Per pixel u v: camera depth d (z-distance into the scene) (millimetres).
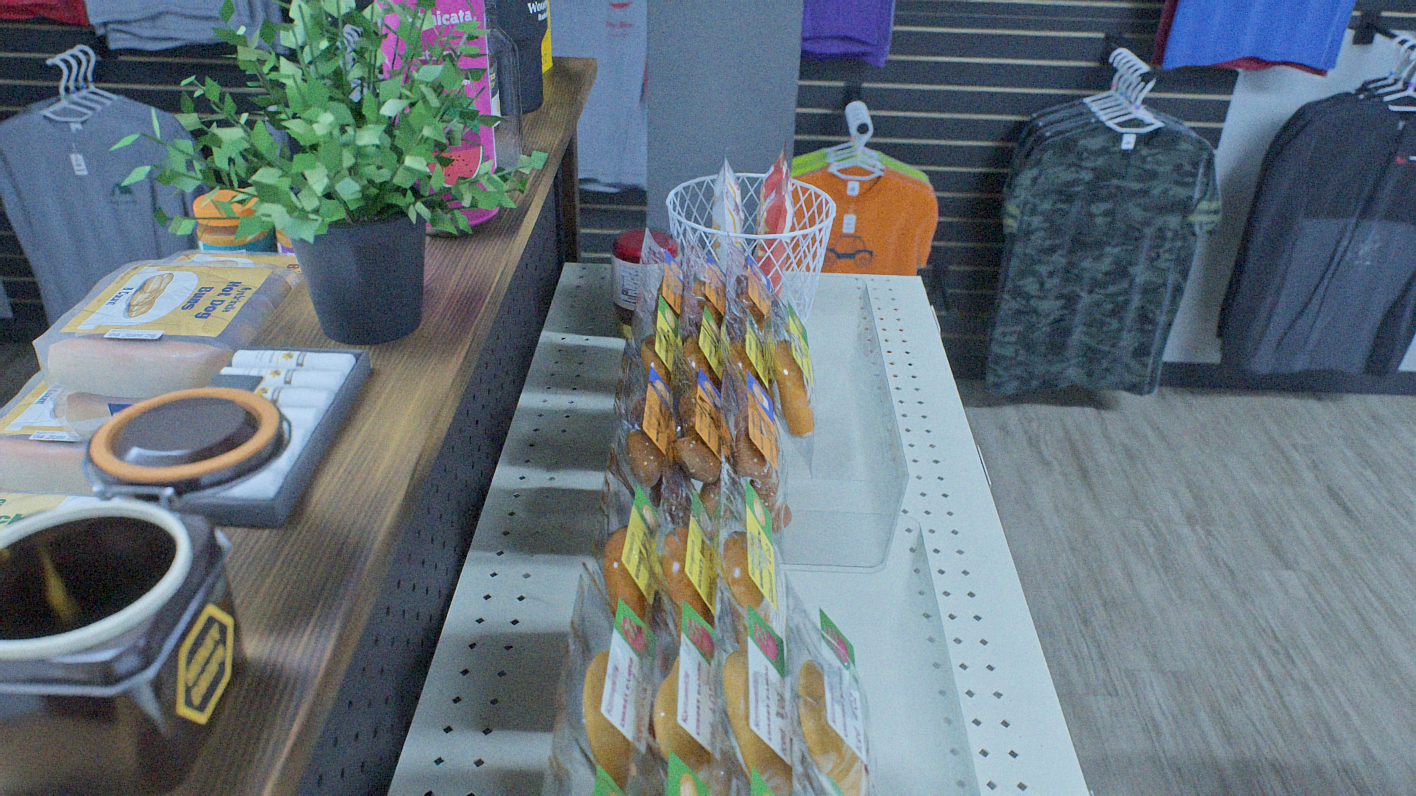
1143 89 2961
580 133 2804
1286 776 2163
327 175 556
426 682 741
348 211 622
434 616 787
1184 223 2858
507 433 1037
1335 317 3005
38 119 2809
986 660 775
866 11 2612
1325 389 3448
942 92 2981
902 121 3026
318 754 560
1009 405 3338
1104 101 2854
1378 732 2267
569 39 2672
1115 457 3111
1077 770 694
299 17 576
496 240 811
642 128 2802
